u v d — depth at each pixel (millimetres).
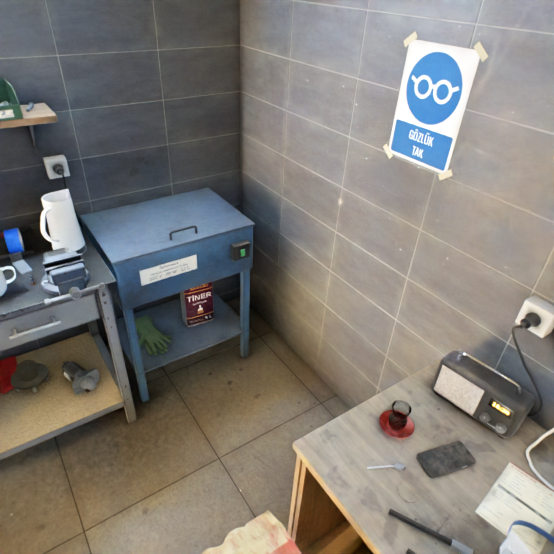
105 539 1752
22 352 2347
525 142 1178
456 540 1077
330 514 1621
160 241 1901
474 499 1160
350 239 1891
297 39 1792
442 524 1106
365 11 1477
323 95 1763
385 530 1089
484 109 1243
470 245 1411
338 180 1841
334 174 1850
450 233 1460
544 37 1071
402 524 1102
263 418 2232
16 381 2080
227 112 2281
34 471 1971
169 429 2163
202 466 2012
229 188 2529
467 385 1314
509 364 1425
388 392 1439
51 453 2043
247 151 2383
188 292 2319
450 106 1322
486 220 1339
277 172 2202
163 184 2292
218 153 2375
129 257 1793
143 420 2201
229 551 1136
